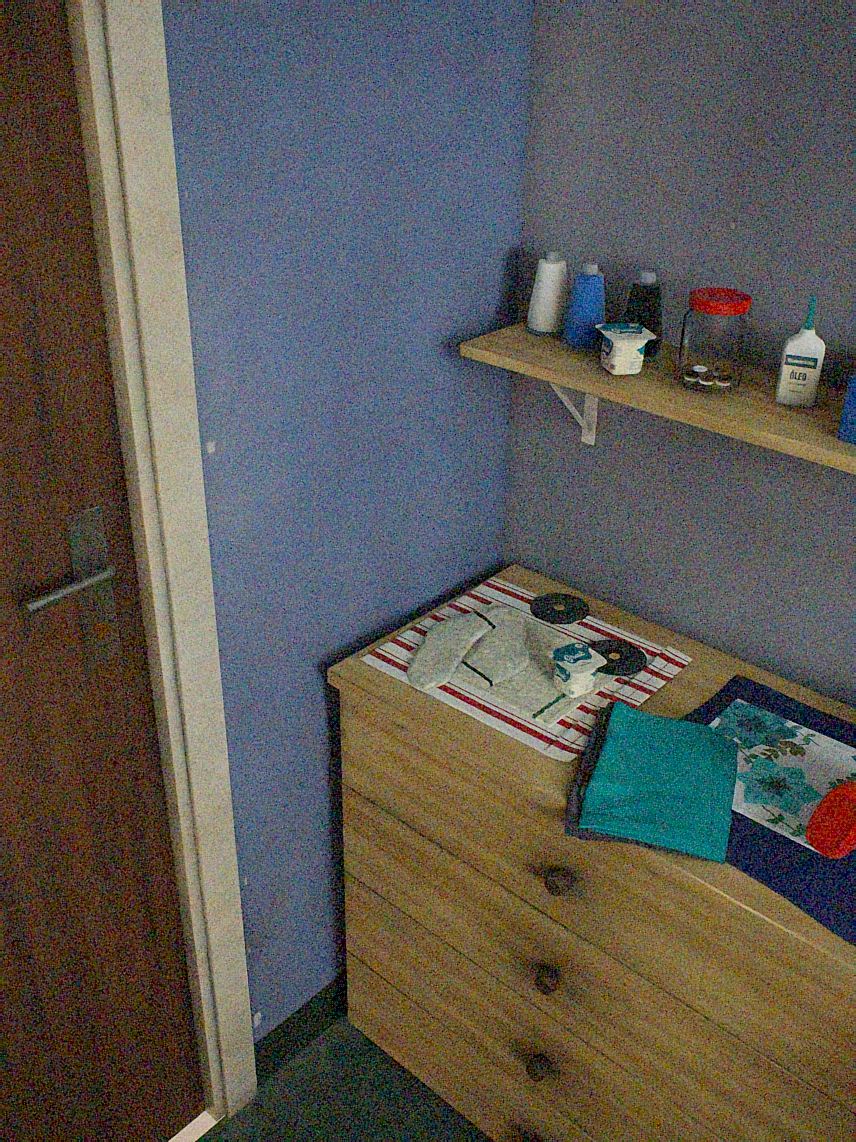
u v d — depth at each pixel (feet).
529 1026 5.069
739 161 4.435
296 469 4.694
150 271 3.781
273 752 5.234
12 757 4.201
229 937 5.415
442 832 4.987
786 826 4.226
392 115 4.410
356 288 4.591
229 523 4.512
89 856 4.682
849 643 4.873
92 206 3.673
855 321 4.350
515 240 5.269
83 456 3.976
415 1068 5.926
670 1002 4.357
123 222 3.683
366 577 5.304
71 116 3.507
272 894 5.621
